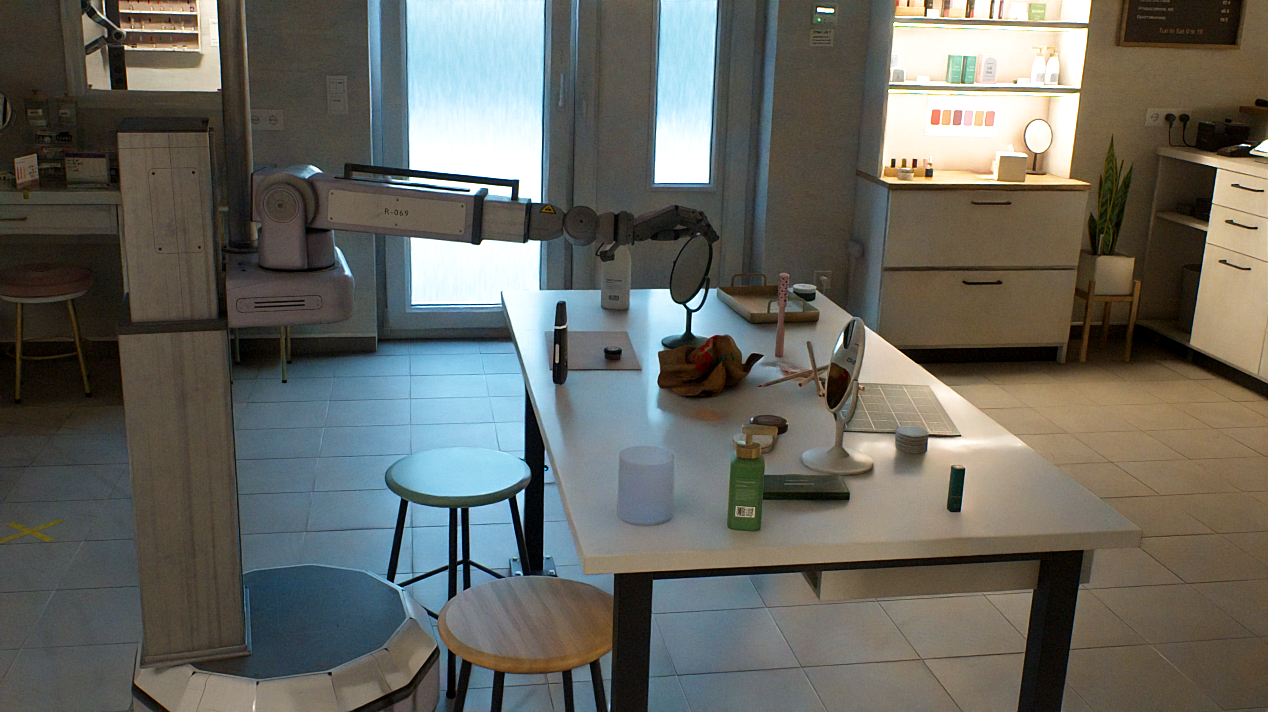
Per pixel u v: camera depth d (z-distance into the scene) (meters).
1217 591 3.389
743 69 5.490
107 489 3.825
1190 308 5.671
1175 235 5.851
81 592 3.179
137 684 2.423
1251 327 5.106
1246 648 3.088
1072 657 3.019
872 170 5.321
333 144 5.101
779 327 2.702
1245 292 5.139
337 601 2.646
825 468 2.059
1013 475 2.077
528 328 2.886
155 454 2.273
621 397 2.413
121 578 3.260
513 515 2.853
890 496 1.971
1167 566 3.532
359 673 2.407
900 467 2.096
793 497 1.944
